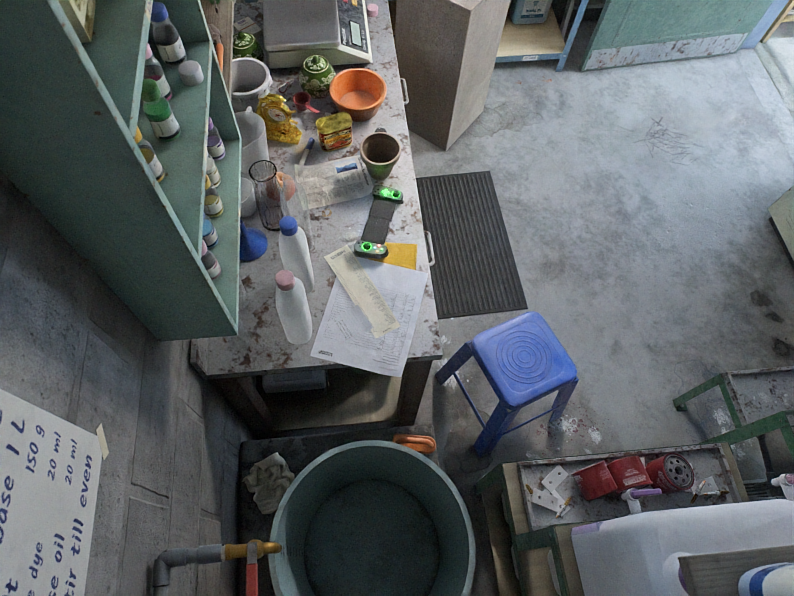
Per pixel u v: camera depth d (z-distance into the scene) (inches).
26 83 19.99
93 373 30.78
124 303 35.76
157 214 27.58
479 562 75.17
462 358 74.95
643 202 102.24
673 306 92.76
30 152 23.03
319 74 63.79
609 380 86.87
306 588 55.96
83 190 25.46
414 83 98.78
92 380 30.60
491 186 103.30
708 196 102.99
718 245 98.22
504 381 68.18
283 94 67.26
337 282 55.69
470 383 86.41
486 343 70.43
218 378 52.35
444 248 97.15
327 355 52.28
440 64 91.58
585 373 87.34
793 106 113.30
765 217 101.00
